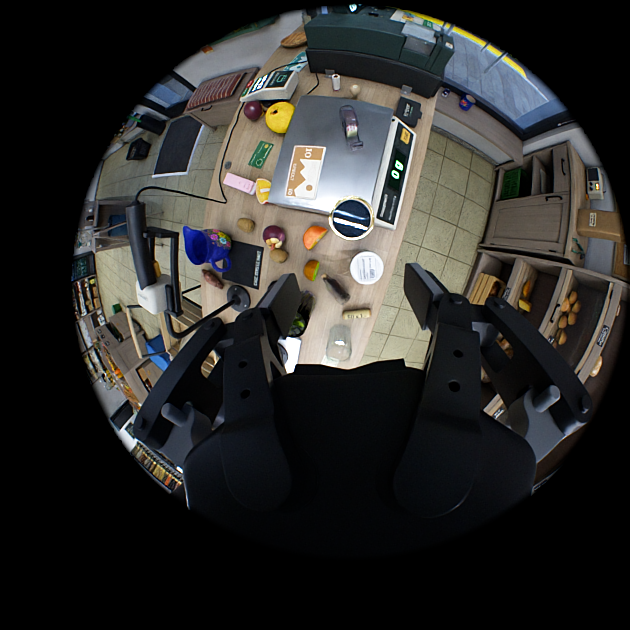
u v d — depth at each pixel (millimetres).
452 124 887
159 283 173
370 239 443
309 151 289
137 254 127
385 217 372
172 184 1103
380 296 486
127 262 1304
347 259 457
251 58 415
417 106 317
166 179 1073
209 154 1063
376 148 294
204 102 546
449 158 1128
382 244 446
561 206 497
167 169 1033
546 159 566
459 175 1168
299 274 467
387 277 471
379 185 335
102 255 1208
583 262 470
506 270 1241
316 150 289
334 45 173
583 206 373
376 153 297
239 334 51
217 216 414
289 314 87
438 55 143
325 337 522
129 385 959
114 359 842
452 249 1351
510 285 906
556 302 531
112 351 857
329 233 438
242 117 326
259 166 379
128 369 1033
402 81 274
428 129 352
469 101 547
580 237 430
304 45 230
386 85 307
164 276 198
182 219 1224
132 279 1381
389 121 274
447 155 1121
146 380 1466
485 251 1219
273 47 360
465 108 621
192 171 1093
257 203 410
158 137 859
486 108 589
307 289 479
